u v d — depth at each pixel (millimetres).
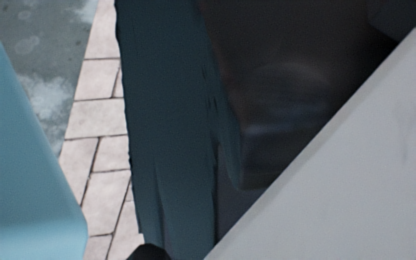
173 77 219
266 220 120
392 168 99
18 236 544
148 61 277
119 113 2191
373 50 155
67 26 787
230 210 179
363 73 150
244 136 141
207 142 178
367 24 161
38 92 819
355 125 111
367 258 95
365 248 96
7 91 629
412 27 148
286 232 114
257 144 142
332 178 110
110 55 2070
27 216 553
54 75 814
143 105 318
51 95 827
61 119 850
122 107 2183
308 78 148
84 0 777
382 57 154
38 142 602
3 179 570
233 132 148
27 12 762
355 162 107
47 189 574
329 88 147
